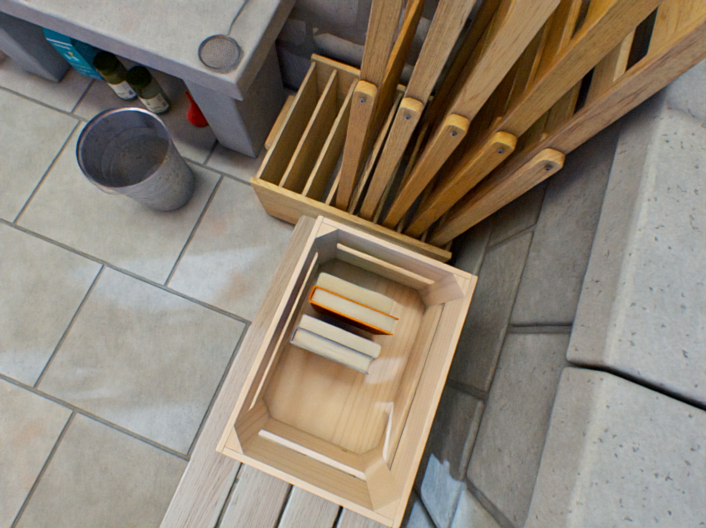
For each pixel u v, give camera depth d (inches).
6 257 43.33
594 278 13.62
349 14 34.27
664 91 13.98
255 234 44.80
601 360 11.78
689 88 13.86
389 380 23.99
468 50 27.77
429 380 18.20
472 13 29.60
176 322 42.13
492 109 25.20
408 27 20.53
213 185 46.12
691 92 13.82
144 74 42.71
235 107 36.23
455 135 18.54
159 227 44.68
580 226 17.25
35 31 43.41
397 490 16.50
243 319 42.56
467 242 35.30
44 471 38.42
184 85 49.32
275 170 40.36
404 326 24.82
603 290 12.89
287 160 43.29
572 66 13.67
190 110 46.19
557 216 19.81
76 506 37.62
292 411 23.40
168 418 39.77
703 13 10.87
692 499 10.61
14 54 44.91
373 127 25.28
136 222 44.74
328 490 15.85
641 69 12.83
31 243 43.80
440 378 16.89
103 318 42.01
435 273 19.39
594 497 10.55
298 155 37.47
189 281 43.26
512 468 15.24
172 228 44.69
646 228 12.50
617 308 11.99
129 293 42.75
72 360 40.88
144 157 44.35
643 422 11.06
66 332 41.70
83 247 43.85
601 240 14.10
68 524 37.23
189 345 41.58
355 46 37.86
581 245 16.57
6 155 46.31
